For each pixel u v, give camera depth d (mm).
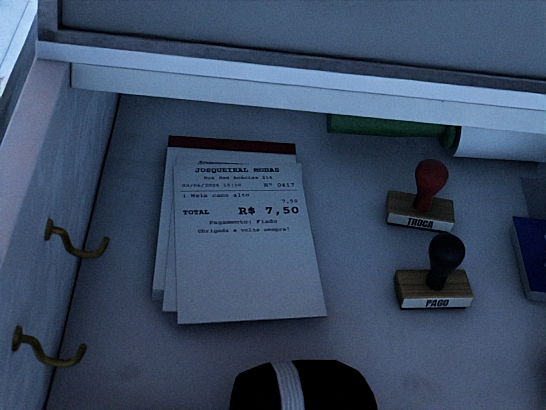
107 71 461
